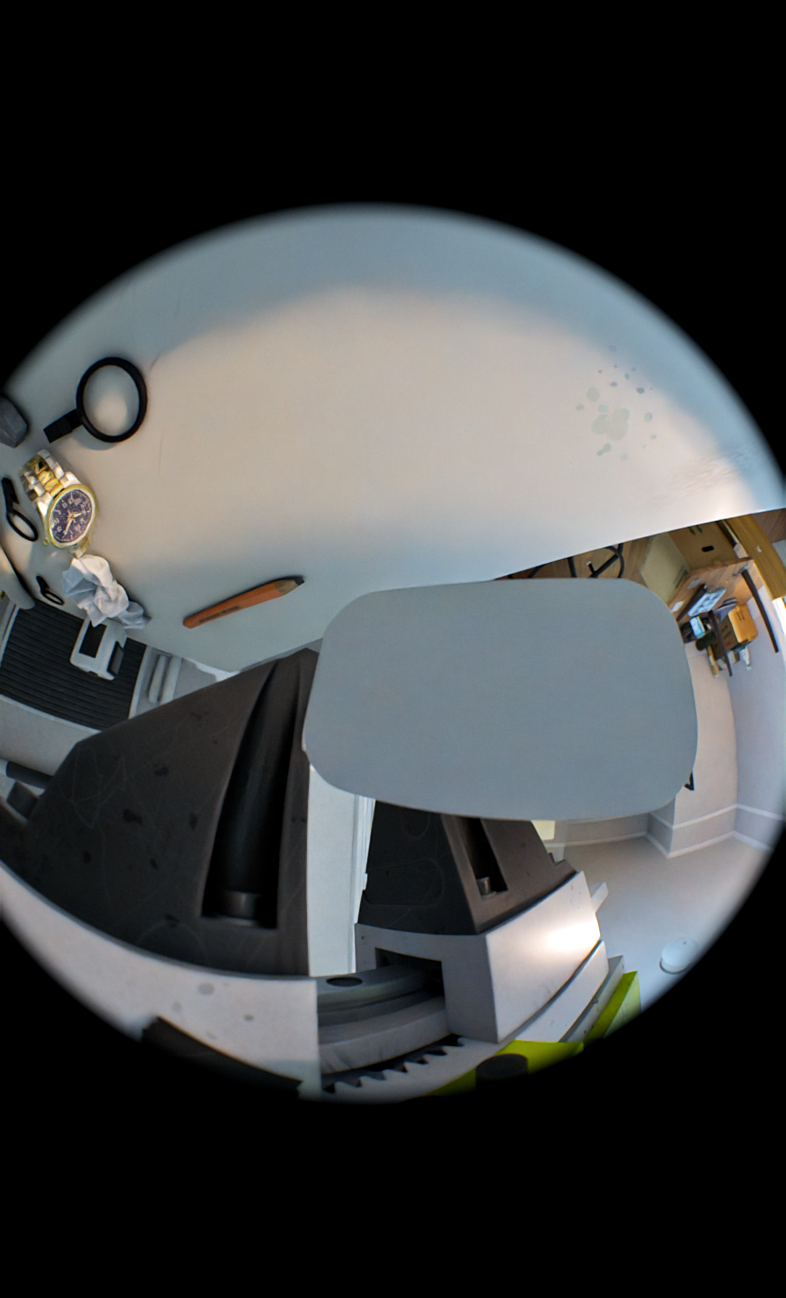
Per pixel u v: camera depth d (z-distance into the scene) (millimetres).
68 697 224
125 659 326
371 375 53
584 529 102
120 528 105
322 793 691
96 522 93
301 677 50
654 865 864
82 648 189
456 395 57
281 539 137
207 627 252
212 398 53
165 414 52
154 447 65
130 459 65
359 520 124
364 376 54
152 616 225
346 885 640
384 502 112
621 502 75
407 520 122
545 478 82
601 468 64
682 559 435
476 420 65
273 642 287
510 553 135
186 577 166
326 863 616
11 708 130
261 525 125
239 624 245
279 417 68
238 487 99
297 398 61
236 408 60
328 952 463
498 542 128
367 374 53
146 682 390
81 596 137
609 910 719
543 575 1104
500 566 147
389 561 154
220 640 287
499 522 114
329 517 122
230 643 295
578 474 73
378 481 100
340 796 743
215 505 107
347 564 159
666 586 612
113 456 59
